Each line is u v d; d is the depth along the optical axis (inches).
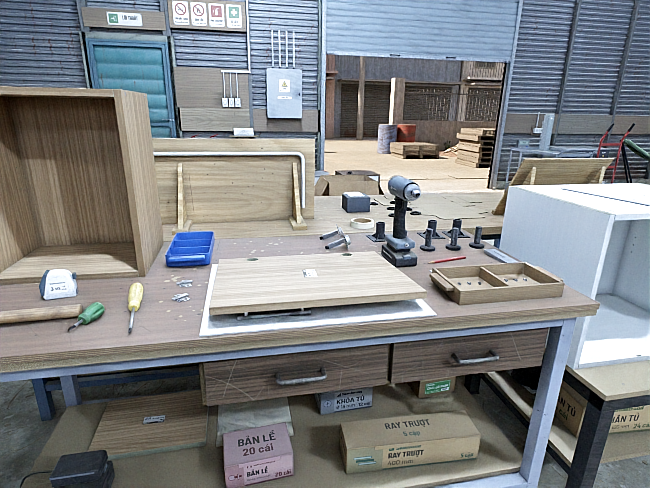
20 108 47.51
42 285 38.79
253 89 233.62
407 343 40.18
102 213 52.89
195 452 51.57
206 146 66.22
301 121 240.65
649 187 60.93
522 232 57.76
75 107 48.60
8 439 62.97
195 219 69.48
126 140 40.75
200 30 219.17
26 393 73.10
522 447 63.19
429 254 54.05
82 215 52.47
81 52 210.81
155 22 210.15
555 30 258.72
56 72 211.15
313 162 70.55
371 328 36.26
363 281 40.26
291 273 42.92
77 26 207.00
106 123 49.78
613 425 56.25
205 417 56.47
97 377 67.26
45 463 49.60
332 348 37.48
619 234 66.40
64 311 35.58
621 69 273.63
